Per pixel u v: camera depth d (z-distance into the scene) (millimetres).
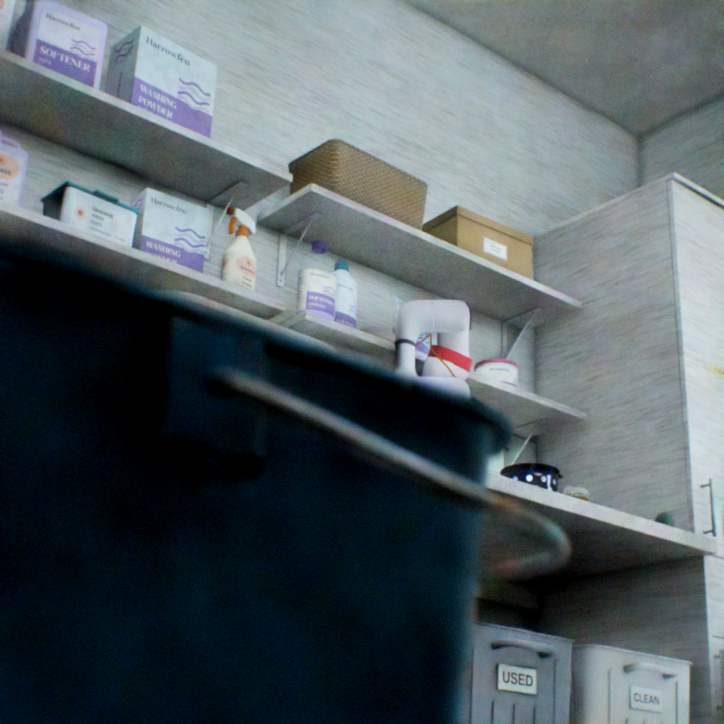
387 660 344
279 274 3345
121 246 2742
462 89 4083
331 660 332
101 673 289
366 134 3723
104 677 289
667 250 3625
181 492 313
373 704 338
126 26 3237
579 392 3750
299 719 321
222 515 319
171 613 304
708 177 4375
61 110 2866
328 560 338
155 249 2926
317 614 332
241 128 3404
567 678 2801
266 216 3314
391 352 3213
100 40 2927
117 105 2846
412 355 3028
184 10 3384
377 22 3896
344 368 350
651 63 4266
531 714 2702
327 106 3646
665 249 3632
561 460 3733
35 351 295
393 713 342
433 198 3841
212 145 2999
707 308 3624
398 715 343
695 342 3533
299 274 3183
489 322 3855
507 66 4281
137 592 299
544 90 4386
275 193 3421
